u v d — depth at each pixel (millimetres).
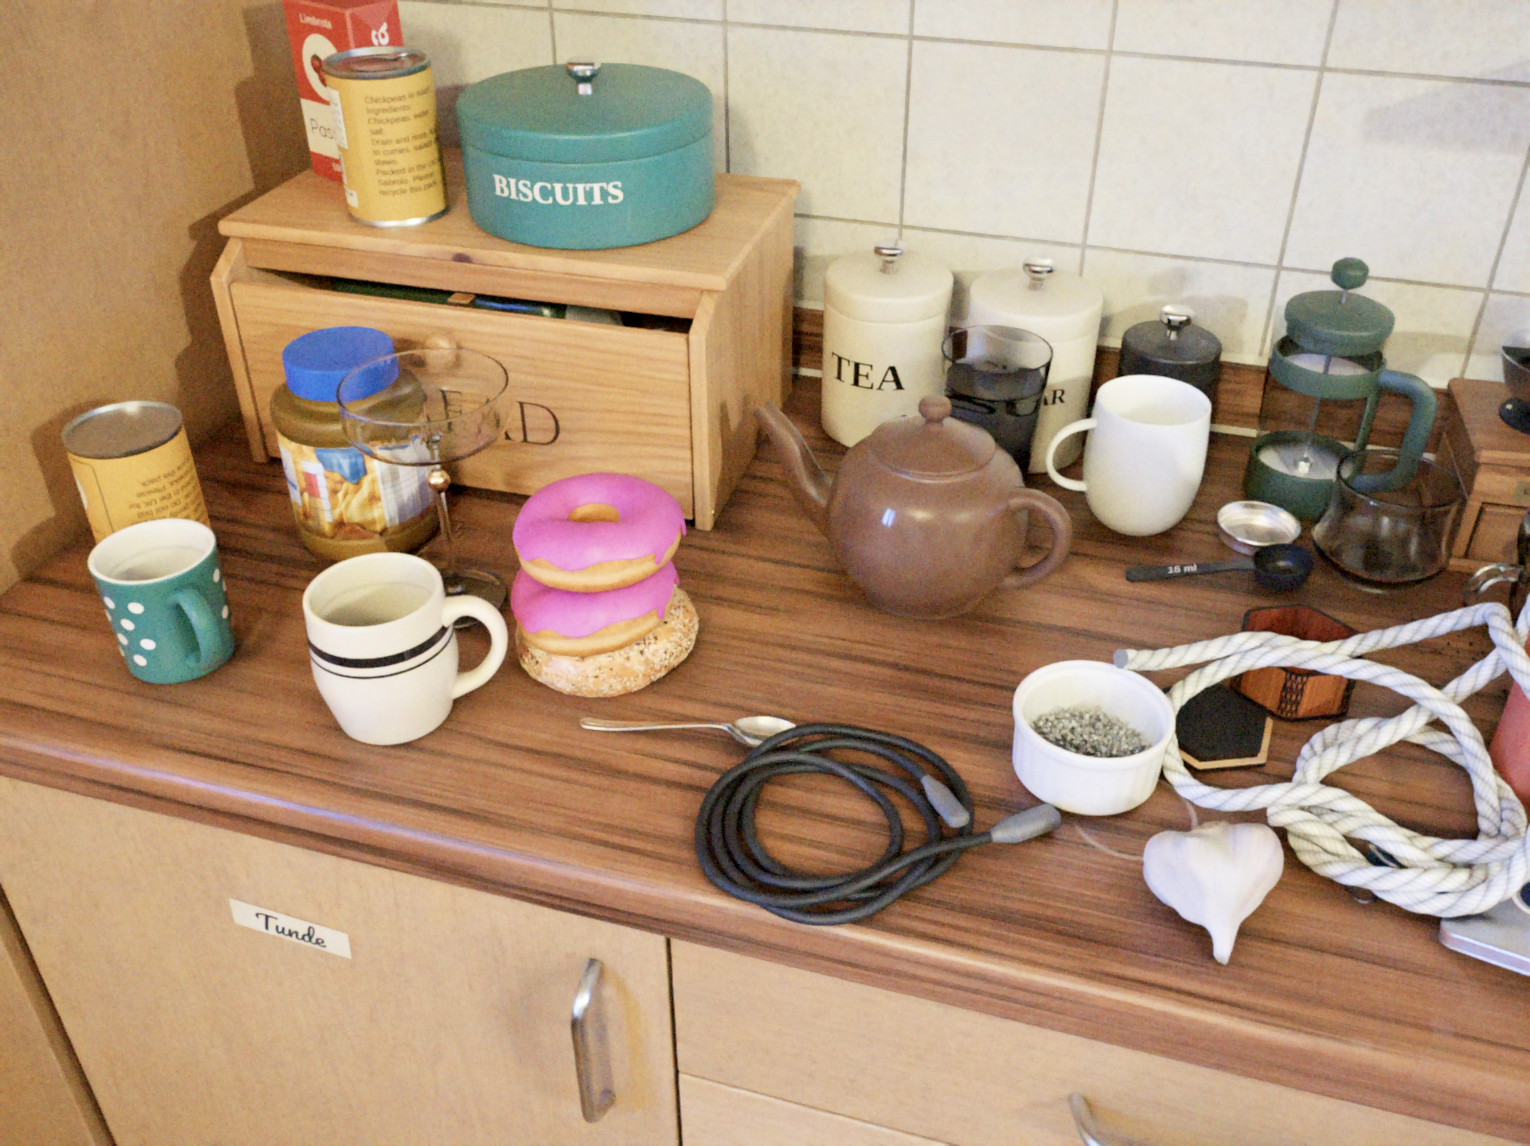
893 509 879
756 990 791
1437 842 732
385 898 847
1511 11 944
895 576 892
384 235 1004
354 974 902
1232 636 845
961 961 702
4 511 947
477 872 773
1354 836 740
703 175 1006
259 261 1037
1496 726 847
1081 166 1083
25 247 928
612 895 750
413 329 998
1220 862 687
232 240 1033
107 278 1003
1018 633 923
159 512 931
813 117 1124
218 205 1106
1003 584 927
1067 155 1082
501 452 1037
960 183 1118
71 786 843
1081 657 902
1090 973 691
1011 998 703
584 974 812
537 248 984
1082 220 1105
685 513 1023
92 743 830
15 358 935
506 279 989
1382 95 995
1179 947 705
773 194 1078
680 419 980
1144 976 690
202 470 1095
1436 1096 654
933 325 1072
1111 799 772
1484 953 687
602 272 963
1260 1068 678
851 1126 835
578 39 1145
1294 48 995
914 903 729
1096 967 695
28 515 969
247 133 1125
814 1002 782
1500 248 1027
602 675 852
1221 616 940
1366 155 1019
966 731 842
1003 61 1058
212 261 1110
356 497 949
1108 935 711
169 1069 1044
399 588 850
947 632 924
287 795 795
